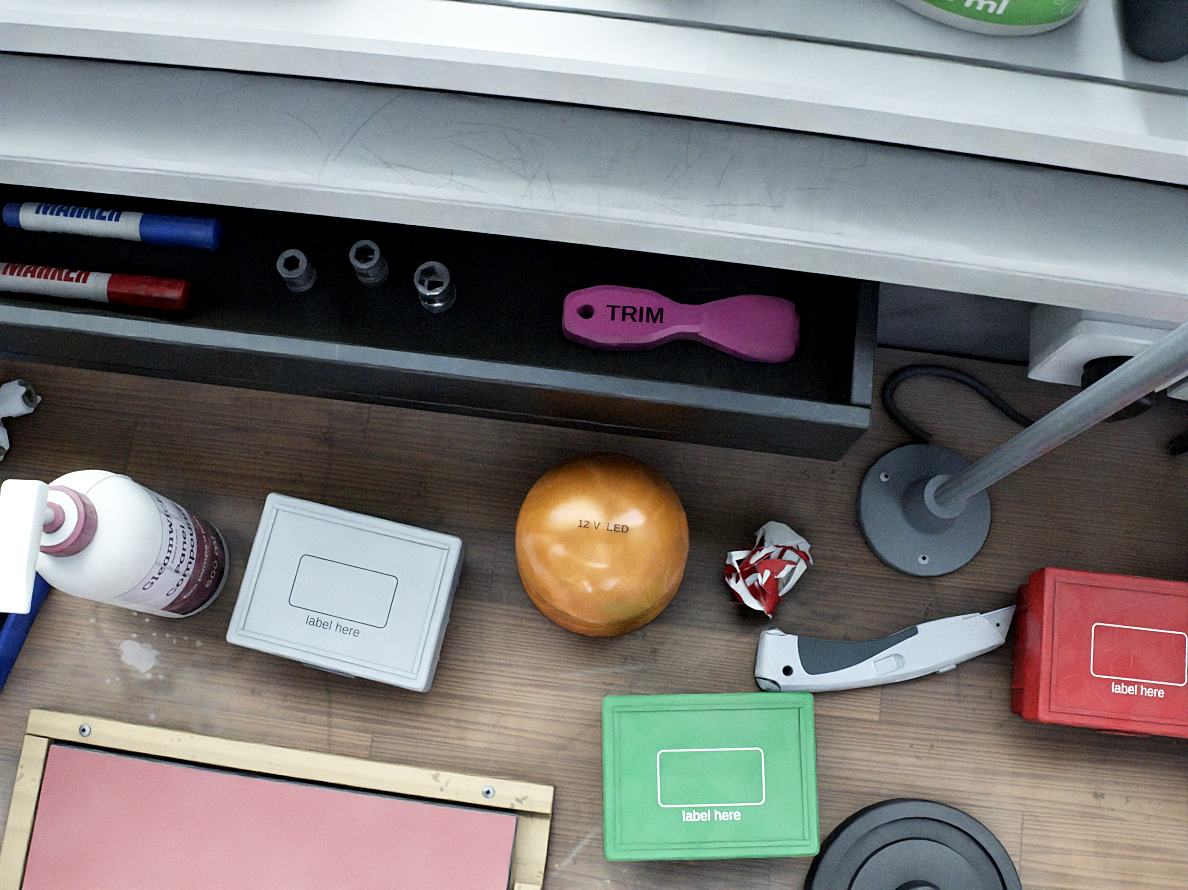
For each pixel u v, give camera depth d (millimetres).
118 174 508
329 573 659
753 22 430
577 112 503
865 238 489
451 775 670
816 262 510
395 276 637
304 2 432
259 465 735
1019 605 709
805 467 736
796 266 518
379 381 587
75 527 537
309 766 671
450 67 435
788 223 491
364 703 699
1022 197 495
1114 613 655
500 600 715
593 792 686
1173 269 487
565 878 674
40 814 658
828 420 558
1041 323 643
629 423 607
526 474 734
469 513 728
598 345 615
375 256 607
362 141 500
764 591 695
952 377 746
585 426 626
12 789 684
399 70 441
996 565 721
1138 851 677
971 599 716
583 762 691
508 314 631
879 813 663
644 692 701
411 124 502
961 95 423
